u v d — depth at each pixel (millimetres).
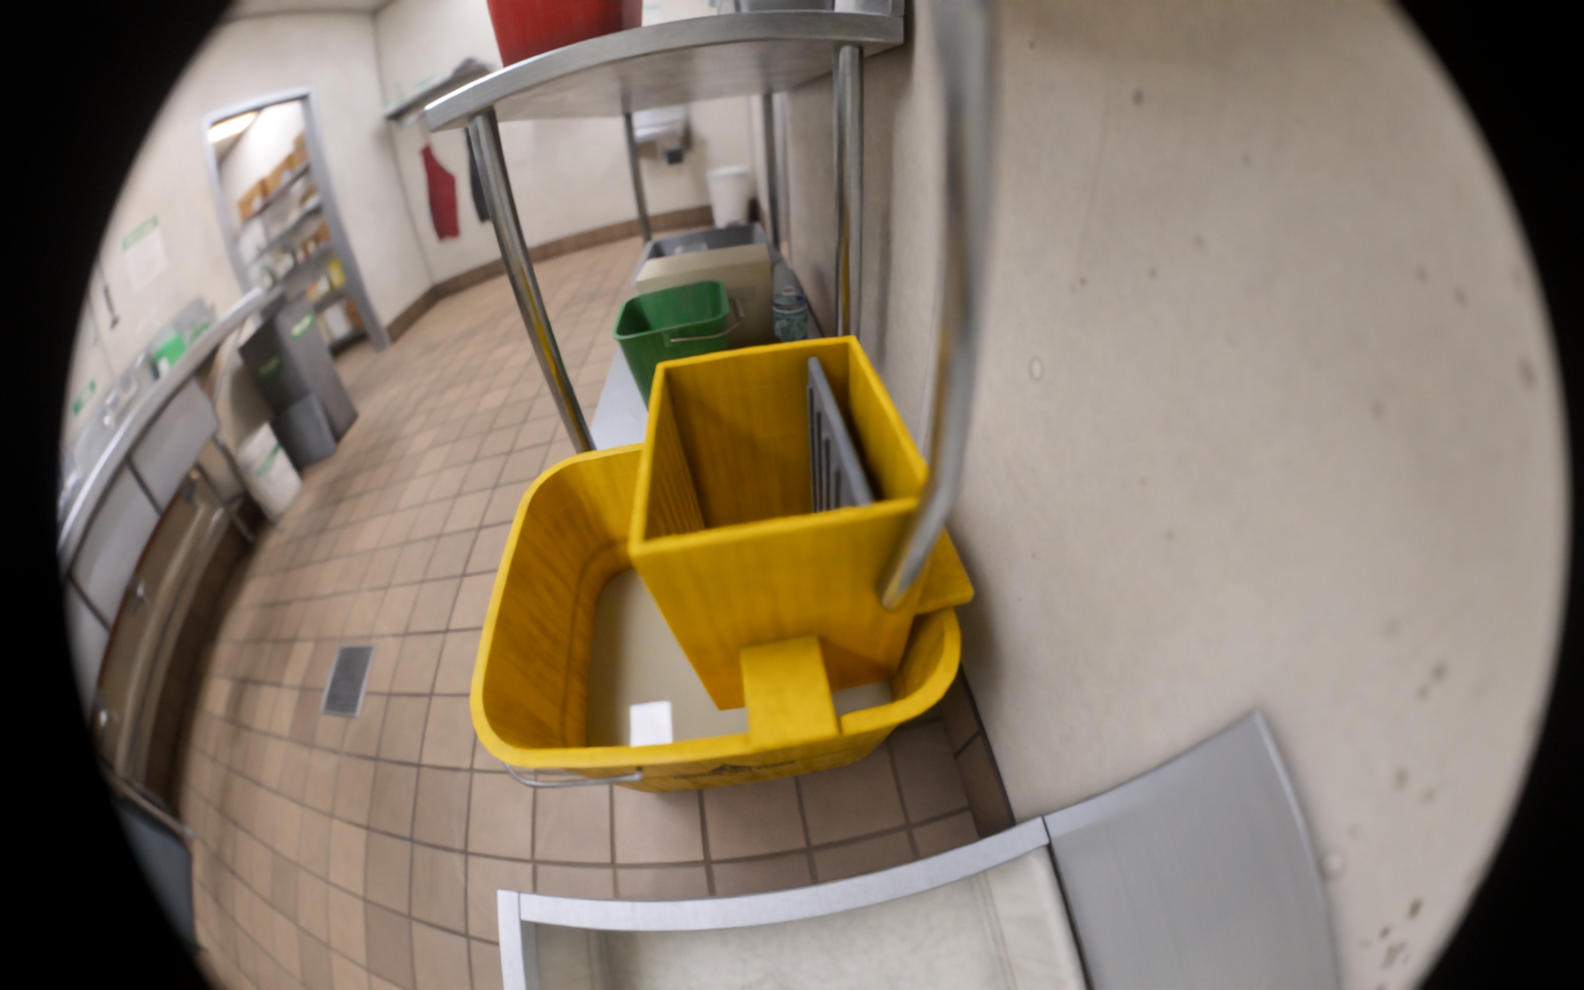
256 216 1186
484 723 323
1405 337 56
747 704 338
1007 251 342
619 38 304
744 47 371
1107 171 202
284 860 305
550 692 469
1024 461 390
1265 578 153
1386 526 79
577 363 1582
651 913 317
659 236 2948
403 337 2307
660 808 600
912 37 359
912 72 392
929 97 380
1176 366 199
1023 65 227
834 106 447
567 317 1947
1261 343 137
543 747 400
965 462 230
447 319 2338
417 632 787
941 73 106
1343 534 104
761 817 597
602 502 619
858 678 470
